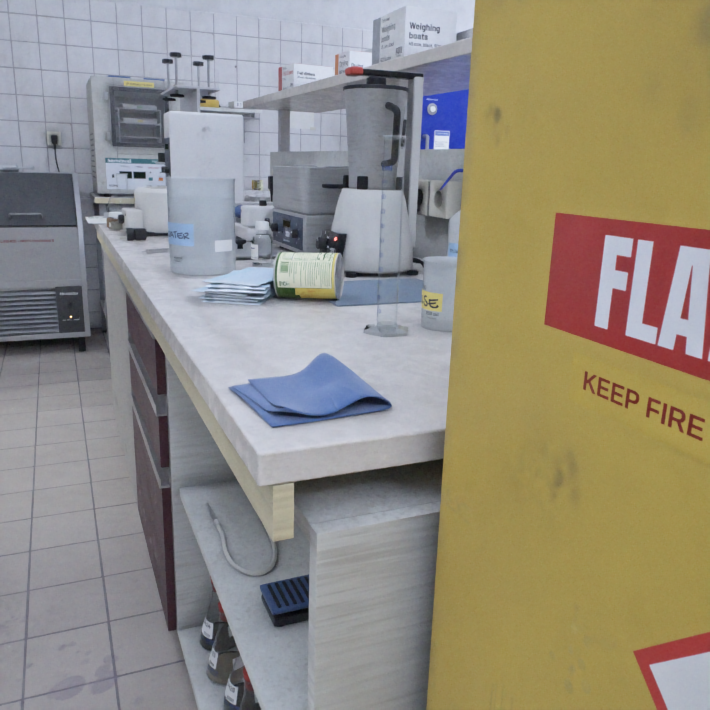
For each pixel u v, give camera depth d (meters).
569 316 0.419
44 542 2.078
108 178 3.889
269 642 0.987
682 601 0.356
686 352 0.342
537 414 0.456
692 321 0.337
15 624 1.713
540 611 0.469
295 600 1.032
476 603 0.545
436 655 0.615
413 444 0.596
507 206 0.469
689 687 0.356
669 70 0.339
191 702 1.483
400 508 0.629
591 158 0.393
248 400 0.649
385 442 0.585
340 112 4.965
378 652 0.640
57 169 4.353
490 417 0.507
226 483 1.470
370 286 1.286
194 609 1.531
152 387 1.572
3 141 4.201
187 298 1.136
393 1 4.918
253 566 1.171
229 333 0.914
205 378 0.727
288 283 1.121
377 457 0.585
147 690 1.513
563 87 0.409
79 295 3.997
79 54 4.241
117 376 2.477
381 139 1.365
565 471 0.434
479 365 0.515
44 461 2.628
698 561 0.345
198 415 1.421
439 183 1.540
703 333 0.332
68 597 1.824
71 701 1.476
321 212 1.616
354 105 1.359
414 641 0.654
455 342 0.544
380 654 0.642
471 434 0.533
